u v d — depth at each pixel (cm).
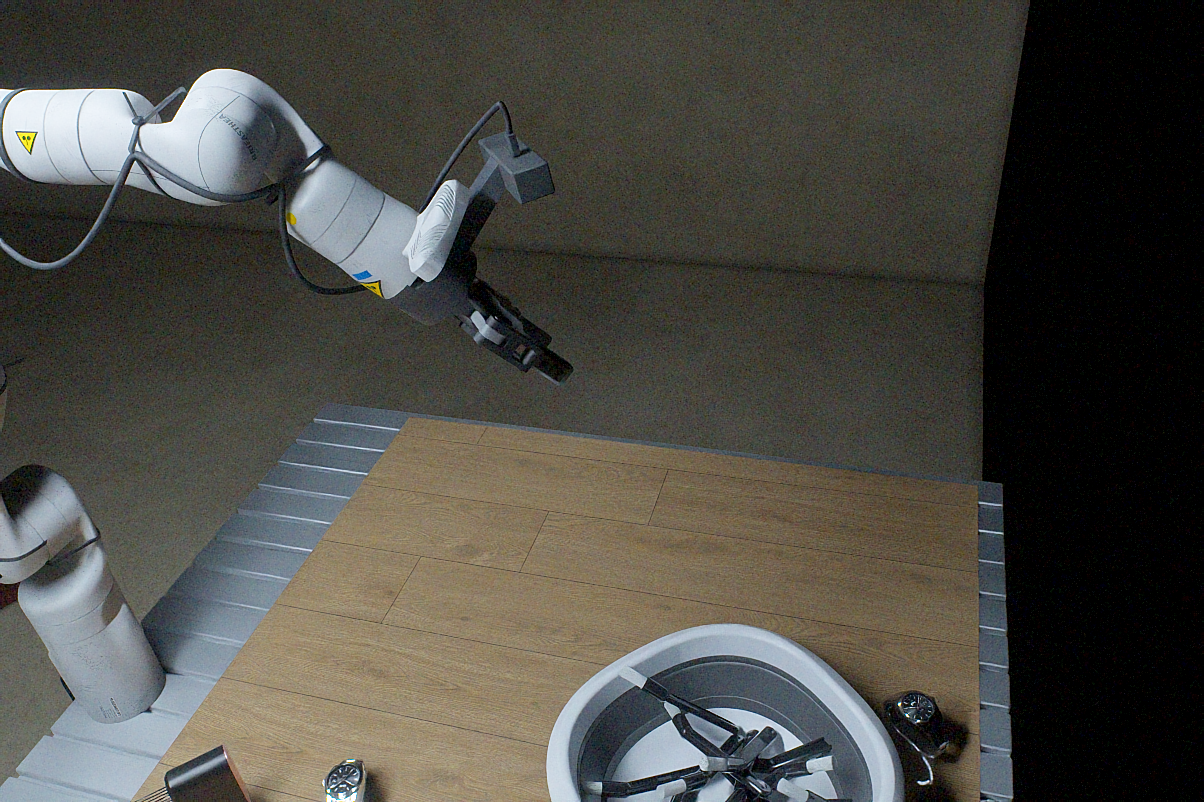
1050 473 144.6
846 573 125.7
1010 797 99.7
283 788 107.1
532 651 119.6
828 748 100.2
